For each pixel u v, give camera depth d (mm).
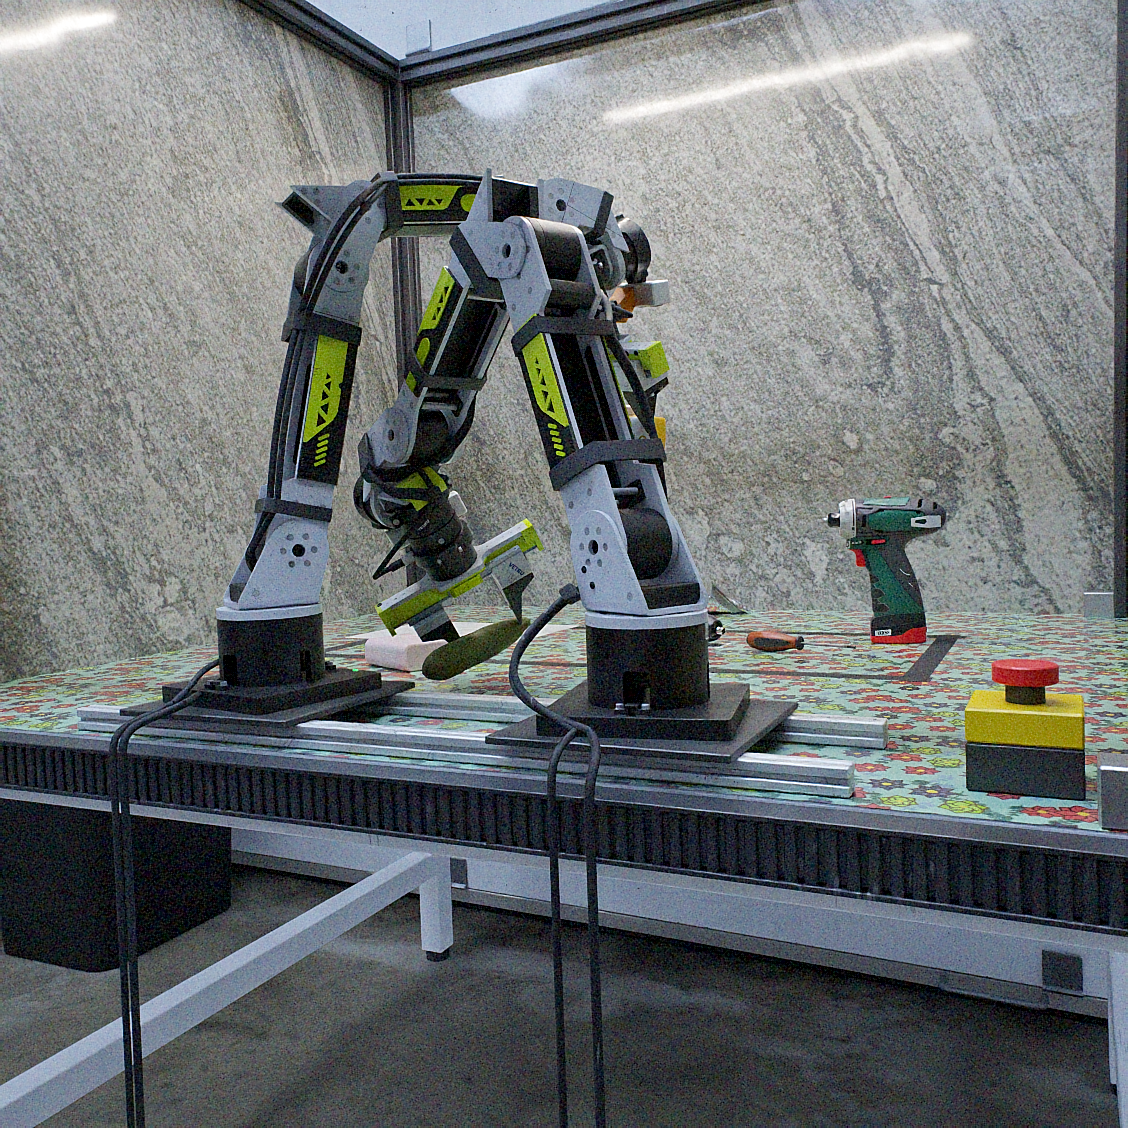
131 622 1450
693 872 666
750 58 1723
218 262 1603
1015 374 1581
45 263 1337
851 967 1920
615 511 778
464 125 1964
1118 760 601
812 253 1700
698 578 796
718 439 1790
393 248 2005
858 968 1914
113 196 1432
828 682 1072
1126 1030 1299
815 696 1000
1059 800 648
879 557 1321
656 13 1746
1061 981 1753
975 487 1616
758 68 1718
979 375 1603
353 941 2172
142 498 1469
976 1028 1744
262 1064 1709
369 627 1719
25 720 1028
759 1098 1561
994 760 664
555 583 1947
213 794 845
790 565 1750
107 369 1419
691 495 1818
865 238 1662
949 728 849
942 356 1624
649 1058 1680
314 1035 1794
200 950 2161
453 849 794
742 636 1445
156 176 1498
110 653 1419
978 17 1572
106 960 2079
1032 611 1593
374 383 1957
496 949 2105
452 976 1993
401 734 811
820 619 1608
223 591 1606
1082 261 1533
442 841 749
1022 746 657
